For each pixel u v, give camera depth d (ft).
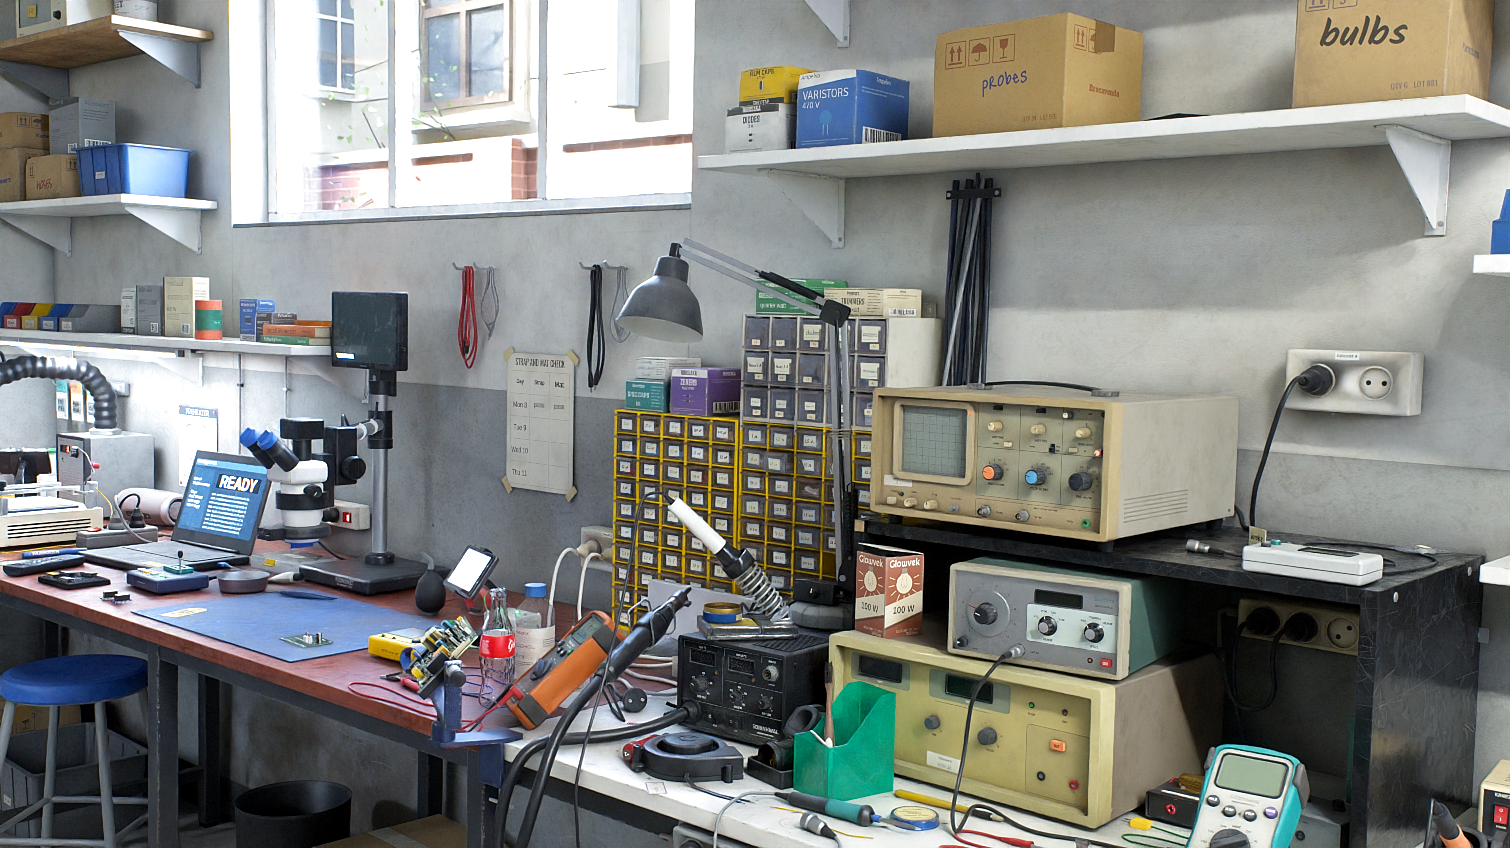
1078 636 5.748
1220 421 6.415
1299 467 6.480
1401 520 6.205
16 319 13.788
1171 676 5.986
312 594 9.735
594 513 9.589
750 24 8.504
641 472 8.571
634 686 7.647
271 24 12.540
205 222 12.778
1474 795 6.067
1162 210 6.855
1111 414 5.697
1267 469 6.575
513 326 10.060
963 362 7.532
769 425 7.866
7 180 13.628
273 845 10.211
